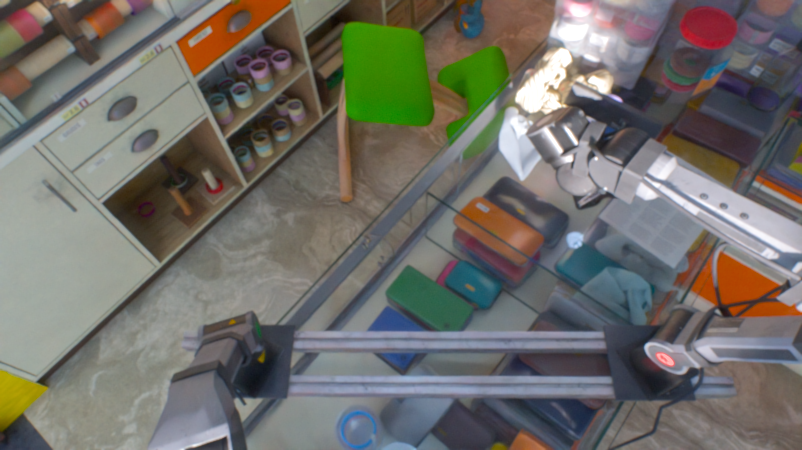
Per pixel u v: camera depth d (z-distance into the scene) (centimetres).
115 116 149.6
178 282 209.1
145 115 160.2
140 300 206.0
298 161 235.5
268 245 215.7
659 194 55.7
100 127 149.8
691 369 79.7
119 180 165.3
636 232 104.8
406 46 195.0
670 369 77.6
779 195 134.5
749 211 54.5
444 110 246.6
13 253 149.5
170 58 155.7
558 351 92.9
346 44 191.1
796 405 178.7
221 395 56.3
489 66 207.4
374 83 181.9
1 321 158.7
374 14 232.3
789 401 179.4
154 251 204.8
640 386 86.7
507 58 261.2
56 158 144.2
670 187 57.6
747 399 180.3
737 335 66.3
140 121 159.5
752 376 183.9
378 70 185.4
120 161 161.7
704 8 110.7
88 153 151.3
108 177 161.4
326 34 255.8
